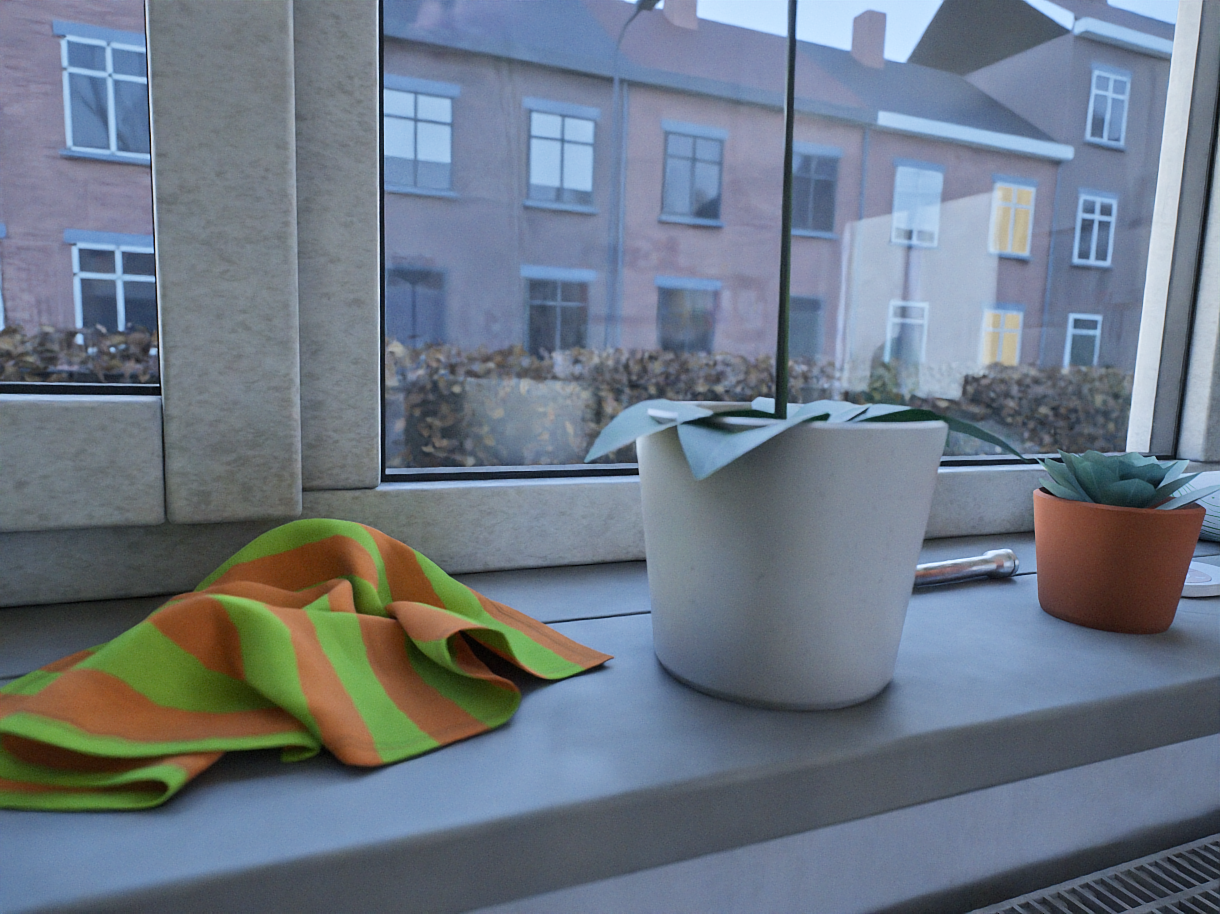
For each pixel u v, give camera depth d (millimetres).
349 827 219
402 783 243
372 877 213
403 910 217
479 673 298
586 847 237
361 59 417
